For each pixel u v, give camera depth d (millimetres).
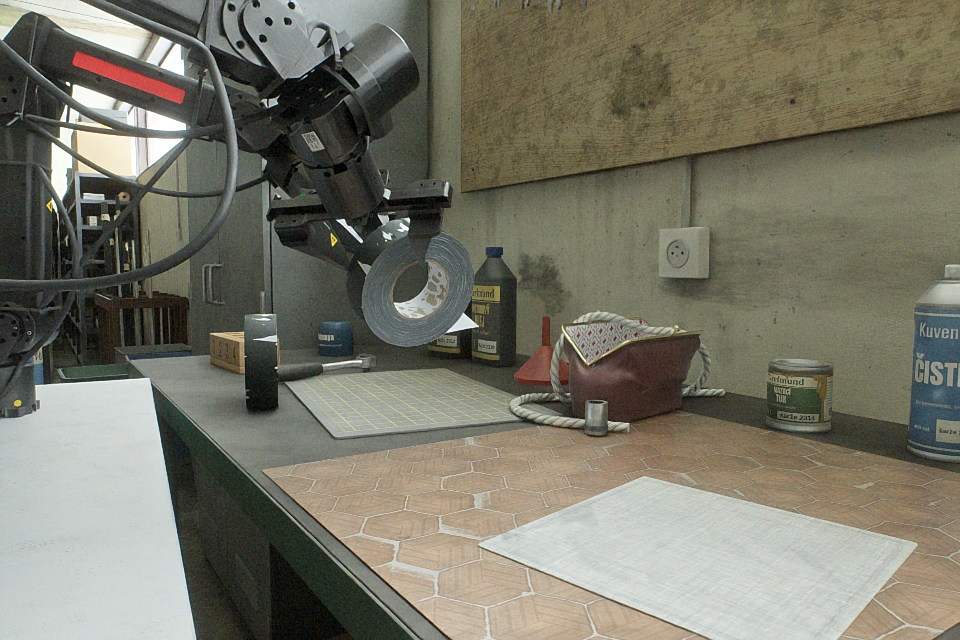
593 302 1374
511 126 1530
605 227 1337
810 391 816
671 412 926
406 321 715
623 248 1299
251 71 512
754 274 1066
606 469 665
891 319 899
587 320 922
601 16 1280
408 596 408
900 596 410
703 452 727
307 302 1710
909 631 371
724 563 452
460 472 654
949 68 804
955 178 830
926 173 856
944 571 444
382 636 399
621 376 831
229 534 2063
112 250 5225
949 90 805
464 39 1677
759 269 1058
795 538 494
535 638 363
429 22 1876
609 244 1329
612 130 1268
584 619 382
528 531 506
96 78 776
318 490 600
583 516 536
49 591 370
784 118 981
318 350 1600
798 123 963
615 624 377
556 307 1472
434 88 1868
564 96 1376
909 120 870
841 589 416
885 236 901
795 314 1011
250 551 1861
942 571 444
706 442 769
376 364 1377
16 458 623
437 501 573
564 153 1383
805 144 988
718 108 1073
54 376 6637
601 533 502
